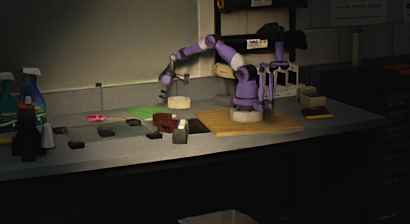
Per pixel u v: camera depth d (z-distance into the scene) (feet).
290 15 12.012
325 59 12.396
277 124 9.753
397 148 10.936
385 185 11.110
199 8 11.540
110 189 11.641
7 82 10.194
